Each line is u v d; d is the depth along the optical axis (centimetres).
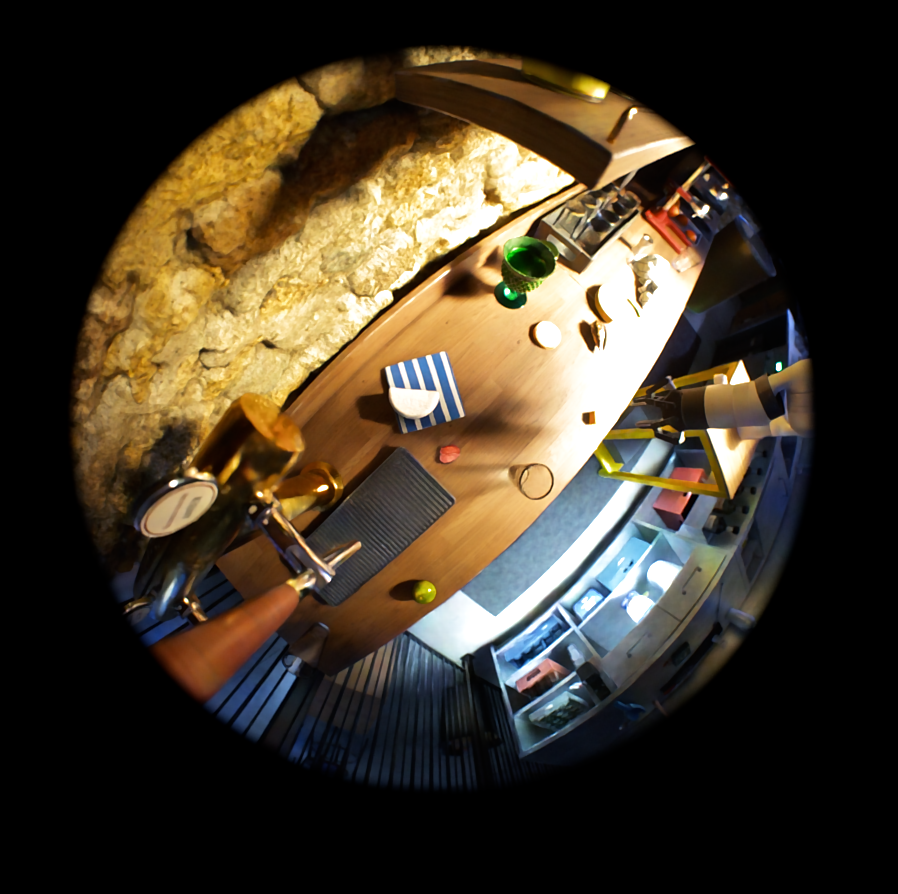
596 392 58.3
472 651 133.9
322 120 13.4
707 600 55.1
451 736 83.6
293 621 51.0
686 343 157.5
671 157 63.3
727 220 158.9
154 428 24.0
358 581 50.5
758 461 69.8
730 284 108.9
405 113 17.2
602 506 144.3
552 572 140.4
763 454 63.7
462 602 137.6
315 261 30.5
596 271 61.8
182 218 11.9
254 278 23.5
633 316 60.9
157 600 14.0
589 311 60.3
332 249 30.9
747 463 54.8
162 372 21.4
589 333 59.7
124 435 18.8
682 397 31.8
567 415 57.6
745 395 20.6
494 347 58.6
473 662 132.9
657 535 112.0
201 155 8.2
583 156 9.7
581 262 57.3
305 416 52.9
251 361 35.1
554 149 10.6
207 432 34.8
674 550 103.0
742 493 70.7
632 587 101.5
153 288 13.4
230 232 15.7
